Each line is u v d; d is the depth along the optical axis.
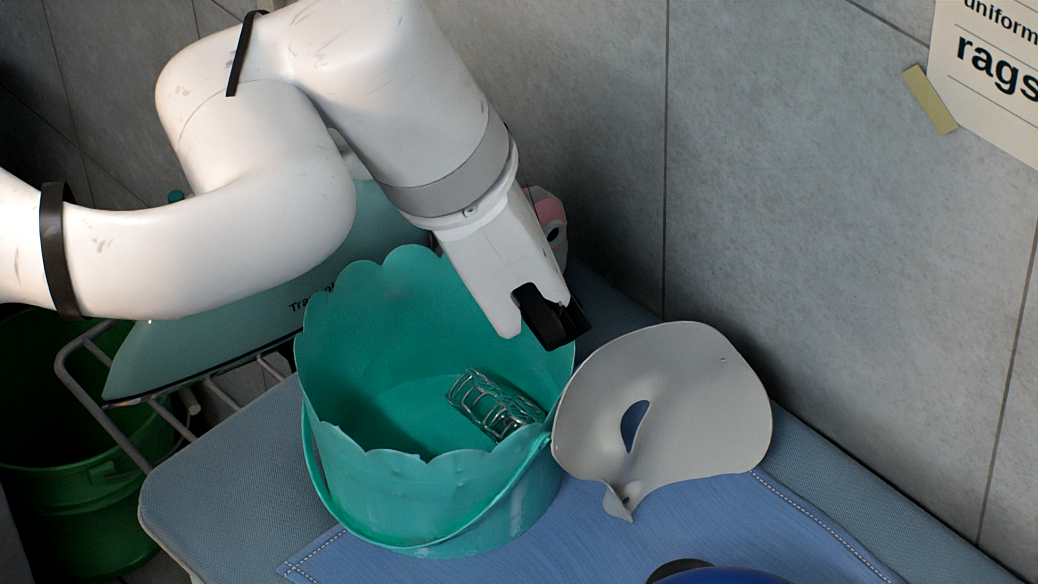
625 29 1.464
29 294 1.060
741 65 1.387
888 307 1.407
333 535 1.465
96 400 2.560
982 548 1.475
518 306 1.223
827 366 1.499
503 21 1.578
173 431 2.443
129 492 2.384
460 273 1.187
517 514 1.438
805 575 1.428
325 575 1.442
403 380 1.556
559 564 1.443
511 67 1.604
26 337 2.474
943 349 1.387
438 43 1.095
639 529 1.460
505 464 1.382
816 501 1.473
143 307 1.053
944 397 1.414
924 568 1.432
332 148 1.070
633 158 1.544
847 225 1.393
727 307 1.556
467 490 1.388
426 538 1.430
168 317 1.069
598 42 1.498
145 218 1.023
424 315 1.522
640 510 1.471
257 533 1.472
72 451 2.604
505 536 1.449
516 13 1.558
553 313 1.240
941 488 1.474
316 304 1.456
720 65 1.404
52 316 2.469
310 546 1.459
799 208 1.423
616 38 1.478
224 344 1.582
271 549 1.462
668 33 1.429
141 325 1.551
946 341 1.380
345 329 1.495
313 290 1.599
